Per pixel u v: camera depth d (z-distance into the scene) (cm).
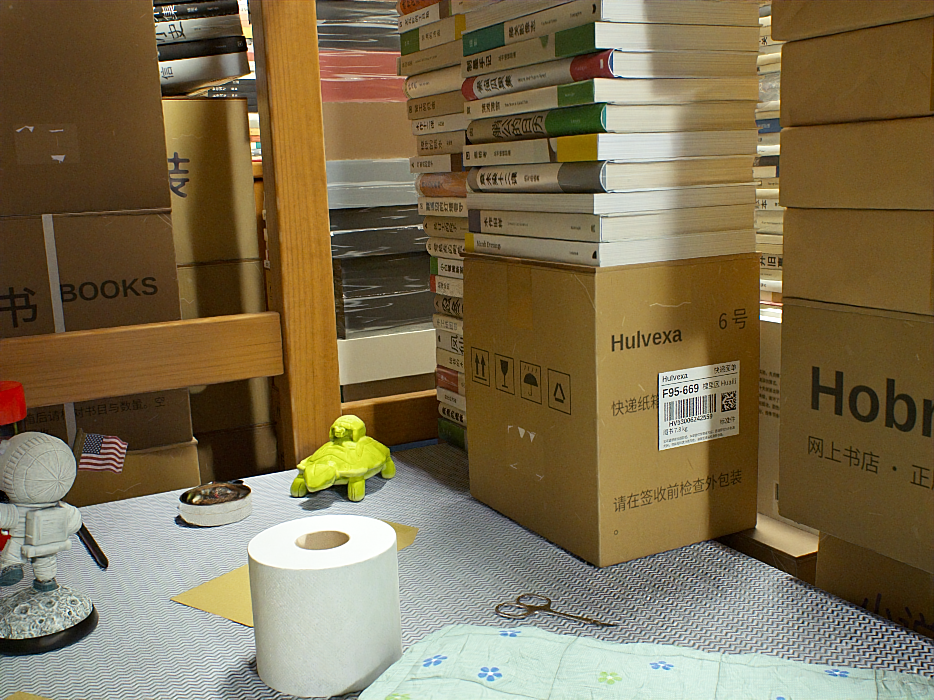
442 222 130.5
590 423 91.8
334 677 72.7
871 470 80.1
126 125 131.9
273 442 176.3
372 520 80.5
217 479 172.6
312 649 72.2
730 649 77.5
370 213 145.4
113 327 123.5
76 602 84.6
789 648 77.3
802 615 82.6
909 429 76.5
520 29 96.7
